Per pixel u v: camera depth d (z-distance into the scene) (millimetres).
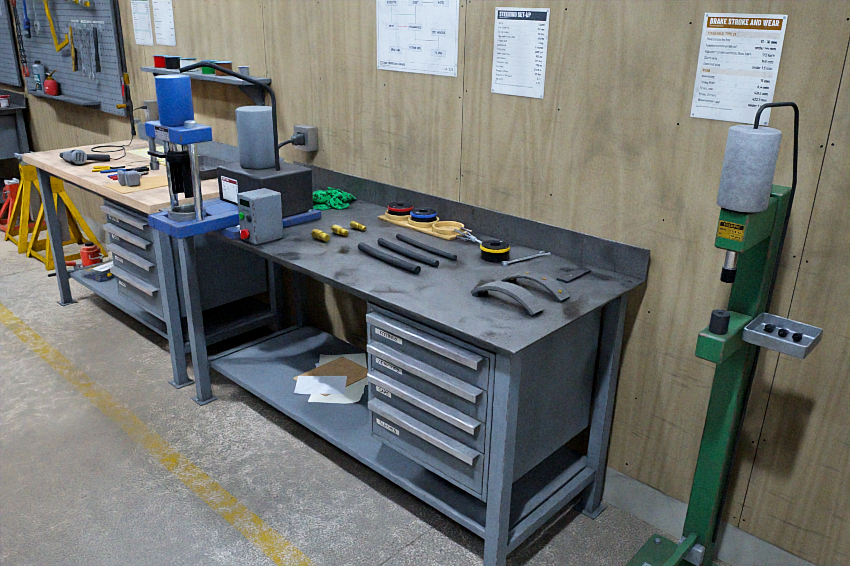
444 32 2508
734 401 1923
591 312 2184
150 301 3277
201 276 3290
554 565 2276
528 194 2449
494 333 1819
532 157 2396
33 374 3377
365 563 2273
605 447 2428
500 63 2379
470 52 2456
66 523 2414
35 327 3863
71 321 3944
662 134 2058
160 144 4144
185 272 2936
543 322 1887
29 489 2578
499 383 1849
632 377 2355
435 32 2536
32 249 4934
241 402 3178
